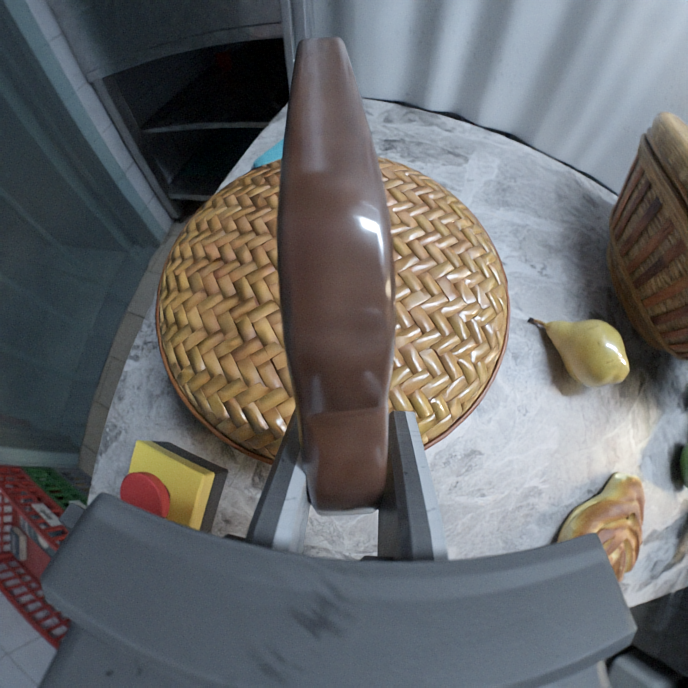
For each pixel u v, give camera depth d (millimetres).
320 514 74
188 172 1072
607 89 220
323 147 52
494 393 262
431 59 328
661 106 176
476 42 276
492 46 265
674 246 157
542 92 302
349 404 59
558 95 285
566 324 252
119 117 627
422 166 364
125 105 617
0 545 360
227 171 1058
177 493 184
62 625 305
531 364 270
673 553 157
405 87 403
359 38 320
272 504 55
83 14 244
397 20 278
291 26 288
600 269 313
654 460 219
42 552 437
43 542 418
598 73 205
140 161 836
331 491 65
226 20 356
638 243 218
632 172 213
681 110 151
